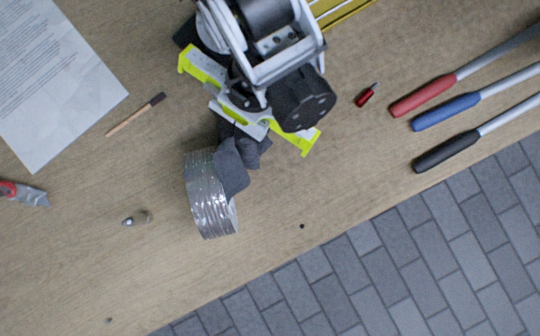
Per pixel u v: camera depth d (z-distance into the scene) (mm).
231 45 406
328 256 1672
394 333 1661
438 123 783
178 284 777
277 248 778
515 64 785
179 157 784
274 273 1672
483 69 785
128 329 775
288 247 778
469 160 780
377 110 784
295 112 429
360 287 1667
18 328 777
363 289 1668
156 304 776
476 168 1678
